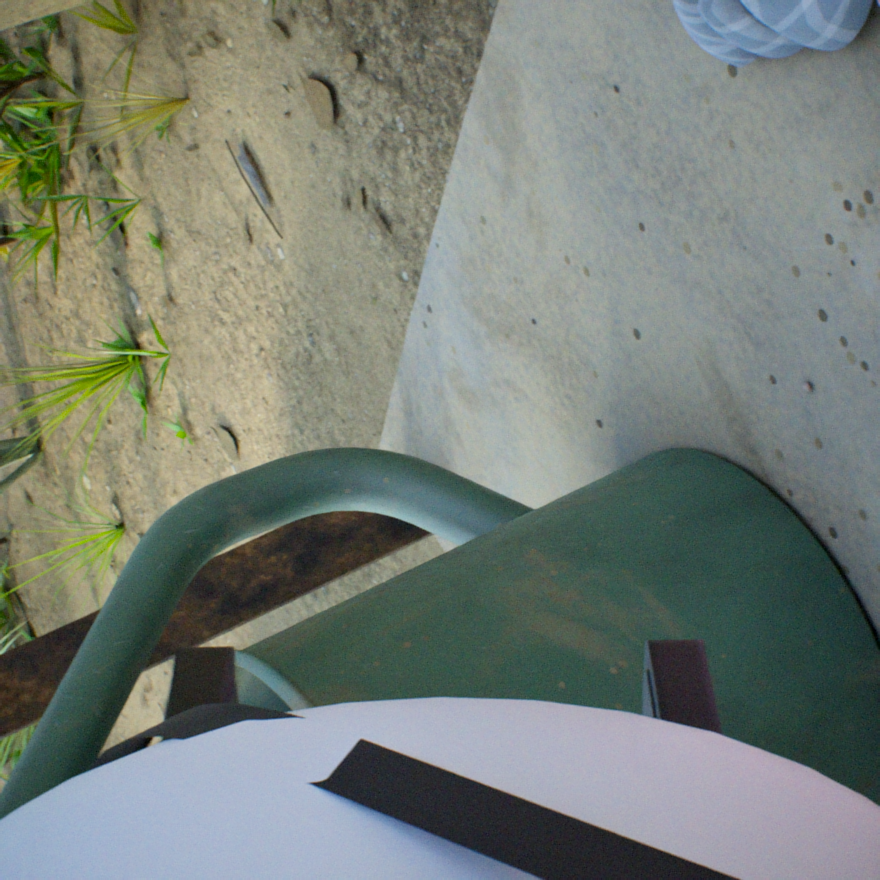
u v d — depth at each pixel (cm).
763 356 64.2
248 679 67.9
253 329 318.9
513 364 77.7
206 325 335.0
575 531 65.3
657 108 63.9
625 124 65.7
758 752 12.8
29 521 473.2
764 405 65.1
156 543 71.4
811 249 60.1
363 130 263.8
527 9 68.1
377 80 255.8
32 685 79.7
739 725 62.1
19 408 445.8
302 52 269.7
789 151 59.3
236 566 83.9
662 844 11.4
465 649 61.3
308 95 271.0
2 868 12.1
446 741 12.1
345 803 11.6
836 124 57.1
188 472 369.4
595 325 71.8
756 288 63.1
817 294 60.7
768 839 11.7
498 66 71.0
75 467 426.9
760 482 66.9
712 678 62.1
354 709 12.7
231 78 291.1
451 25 235.8
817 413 62.9
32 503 465.0
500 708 12.6
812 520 65.2
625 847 10.5
